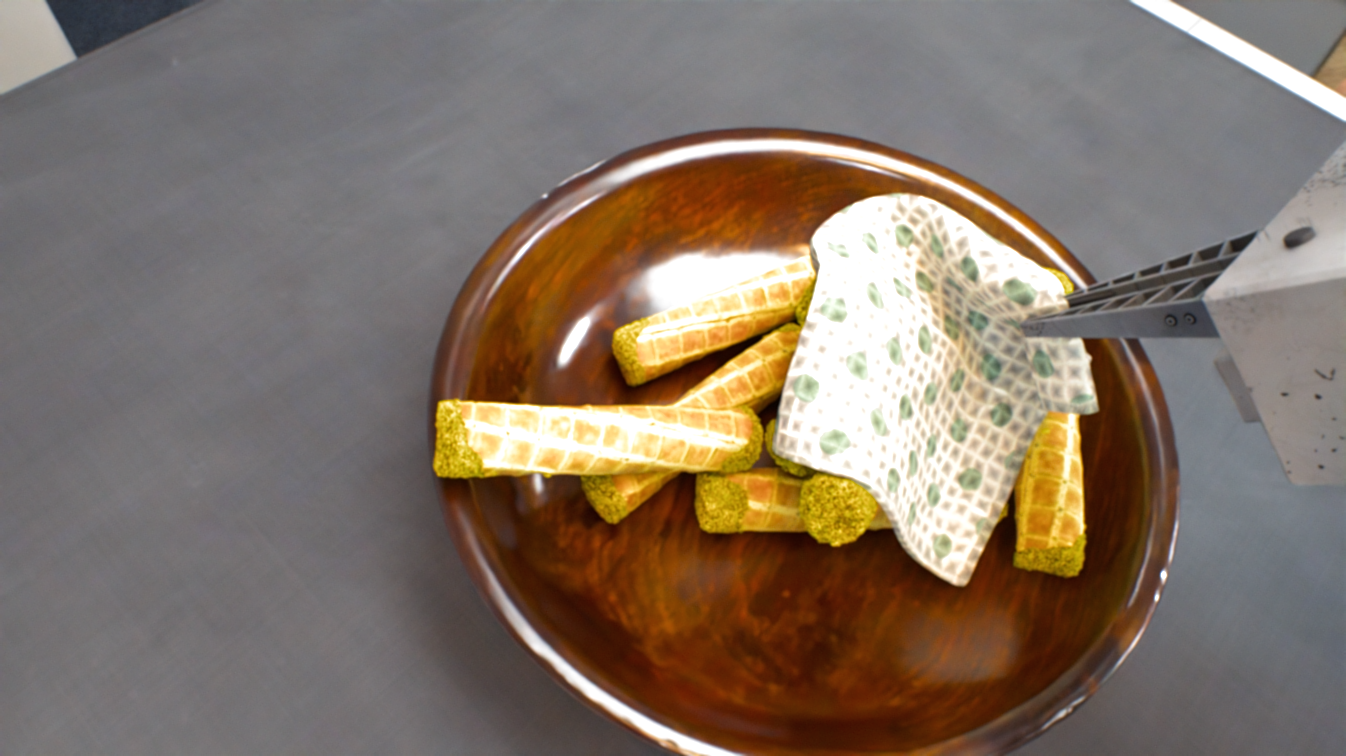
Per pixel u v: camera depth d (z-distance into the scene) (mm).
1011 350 377
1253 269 194
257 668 367
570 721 367
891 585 384
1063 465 358
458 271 484
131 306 456
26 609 371
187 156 513
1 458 406
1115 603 333
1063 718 303
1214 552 431
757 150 441
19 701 352
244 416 428
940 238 349
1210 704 391
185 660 366
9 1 899
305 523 402
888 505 323
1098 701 388
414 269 483
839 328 326
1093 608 342
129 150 512
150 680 361
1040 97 601
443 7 601
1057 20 650
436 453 323
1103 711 386
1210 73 632
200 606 379
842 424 319
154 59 554
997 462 372
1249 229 551
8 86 947
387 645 377
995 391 378
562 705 370
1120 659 316
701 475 379
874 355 331
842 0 641
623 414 345
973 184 436
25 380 428
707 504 371
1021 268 321
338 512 406
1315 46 1085
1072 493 355
